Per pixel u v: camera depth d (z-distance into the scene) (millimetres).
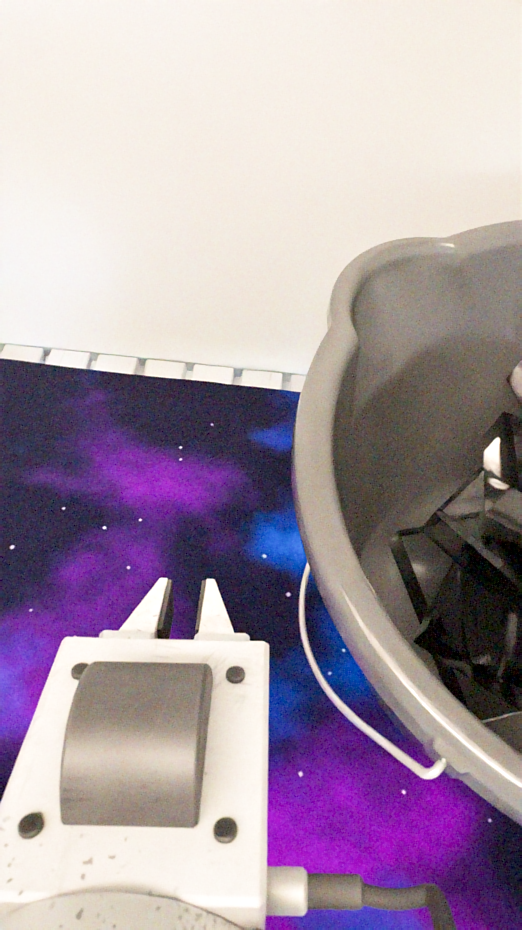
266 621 493
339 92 399
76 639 207
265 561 520
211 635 229
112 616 492
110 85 412
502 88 386
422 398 441
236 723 181
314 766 439
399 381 407
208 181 463
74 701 162
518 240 374
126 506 542
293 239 497
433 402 453
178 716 160
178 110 421
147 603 249
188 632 487
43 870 146
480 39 365
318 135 425
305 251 506
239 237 502
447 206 457
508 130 407
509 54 369
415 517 536
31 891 142
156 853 150
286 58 386
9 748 440
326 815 423
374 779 436
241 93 407
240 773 168
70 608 495
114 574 511
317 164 442
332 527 265
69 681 192
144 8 372
